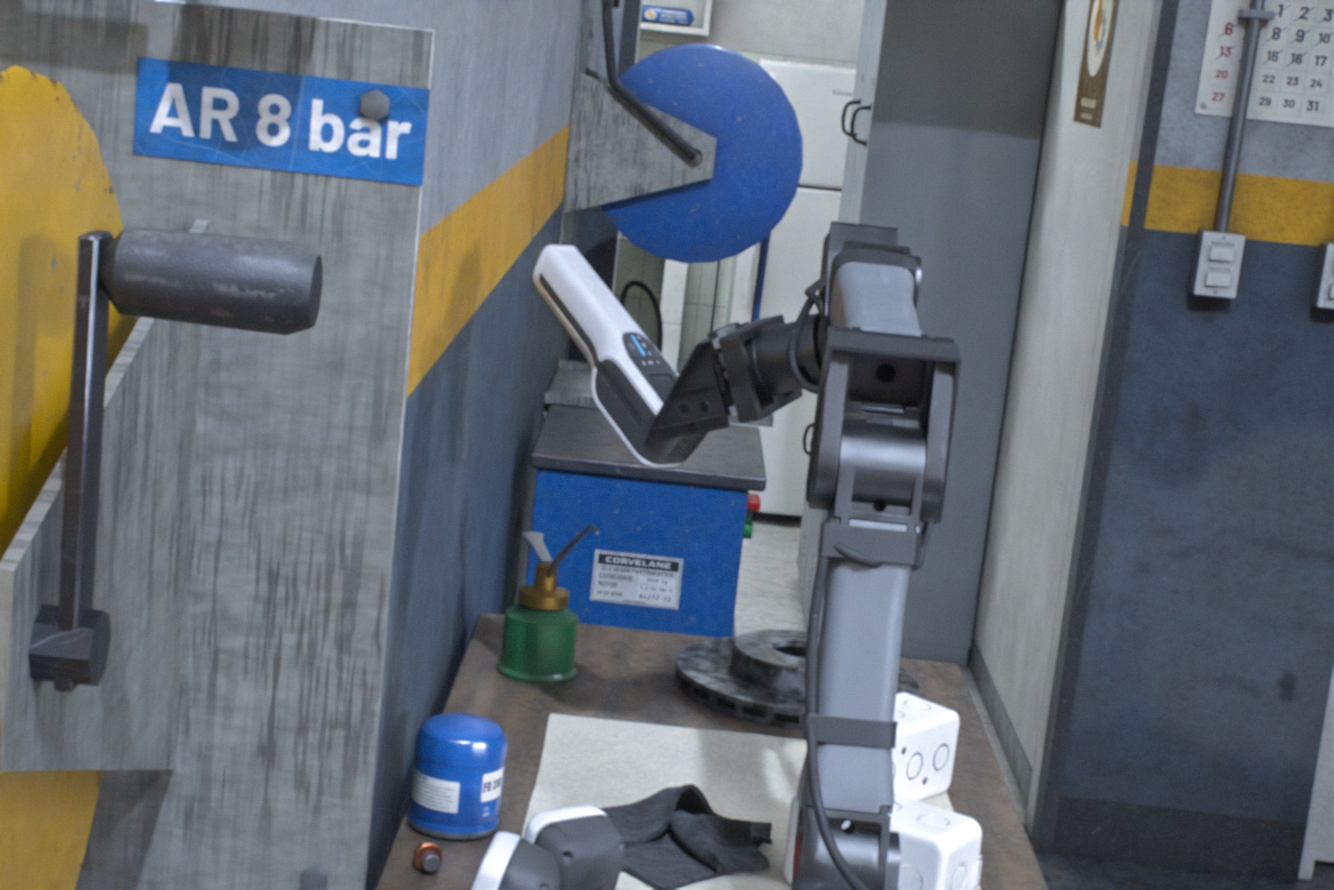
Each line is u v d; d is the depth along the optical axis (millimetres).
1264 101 4053
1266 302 4129
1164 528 4218
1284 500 4202
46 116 653
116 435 723
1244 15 3993
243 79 818
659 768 1965
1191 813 4328
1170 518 4214
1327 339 4140
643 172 3384
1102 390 4175
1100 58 4668
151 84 819
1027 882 1798
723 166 3397
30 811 717
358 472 847
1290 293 4124
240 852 879
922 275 5394
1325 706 4280
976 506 5505
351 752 869
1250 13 3993
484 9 1880
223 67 817
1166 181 4088
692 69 3369
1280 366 4152
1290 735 4294
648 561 2935
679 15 7144
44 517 648
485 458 2407
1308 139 4068
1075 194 4800
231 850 878
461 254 1902
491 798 1759
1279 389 4160
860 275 1605
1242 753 4303
